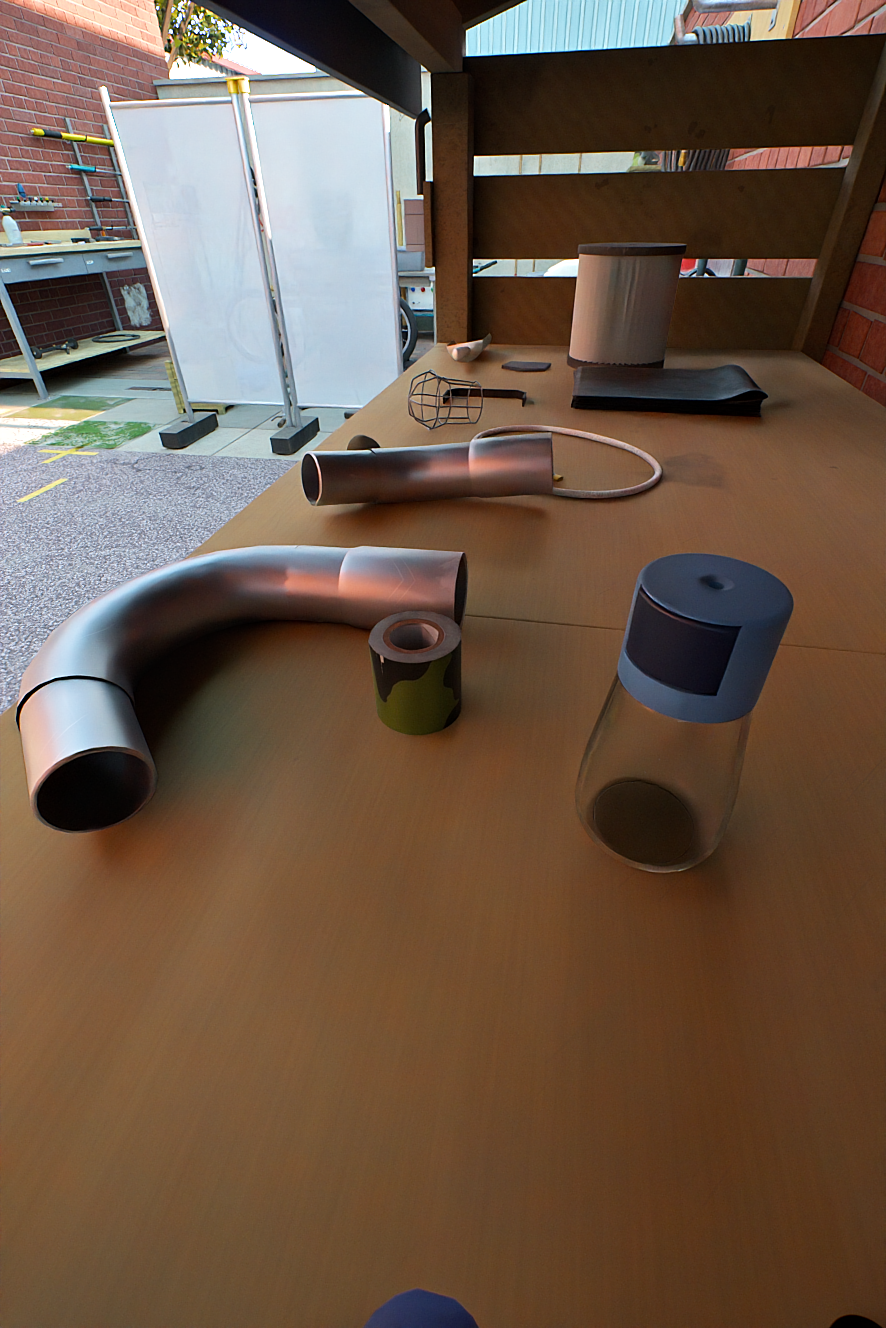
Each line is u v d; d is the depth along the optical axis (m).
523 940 0.228
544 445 0.525
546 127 1.111
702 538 0.507
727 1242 0.161
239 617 0.386
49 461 3.173
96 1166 0.175
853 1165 0.173
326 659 0.374
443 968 0.220
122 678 0.305
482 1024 0.204
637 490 0.585
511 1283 0.155
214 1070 0.194
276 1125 0.182
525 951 0.225
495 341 1.344
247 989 0.215
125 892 0.246
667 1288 0.154
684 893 0.243
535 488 0.543
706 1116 0.183
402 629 0.318
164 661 0.374
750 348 1.261
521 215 1.197
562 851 0.260
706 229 1.157
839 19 1.297
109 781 0.289
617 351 1.020
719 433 0.747
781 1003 0.209
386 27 0.789
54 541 2.384
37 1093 0.190
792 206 1.113
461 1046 0.199
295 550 0.383
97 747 0.246
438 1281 0.155
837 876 0.249
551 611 0.417
